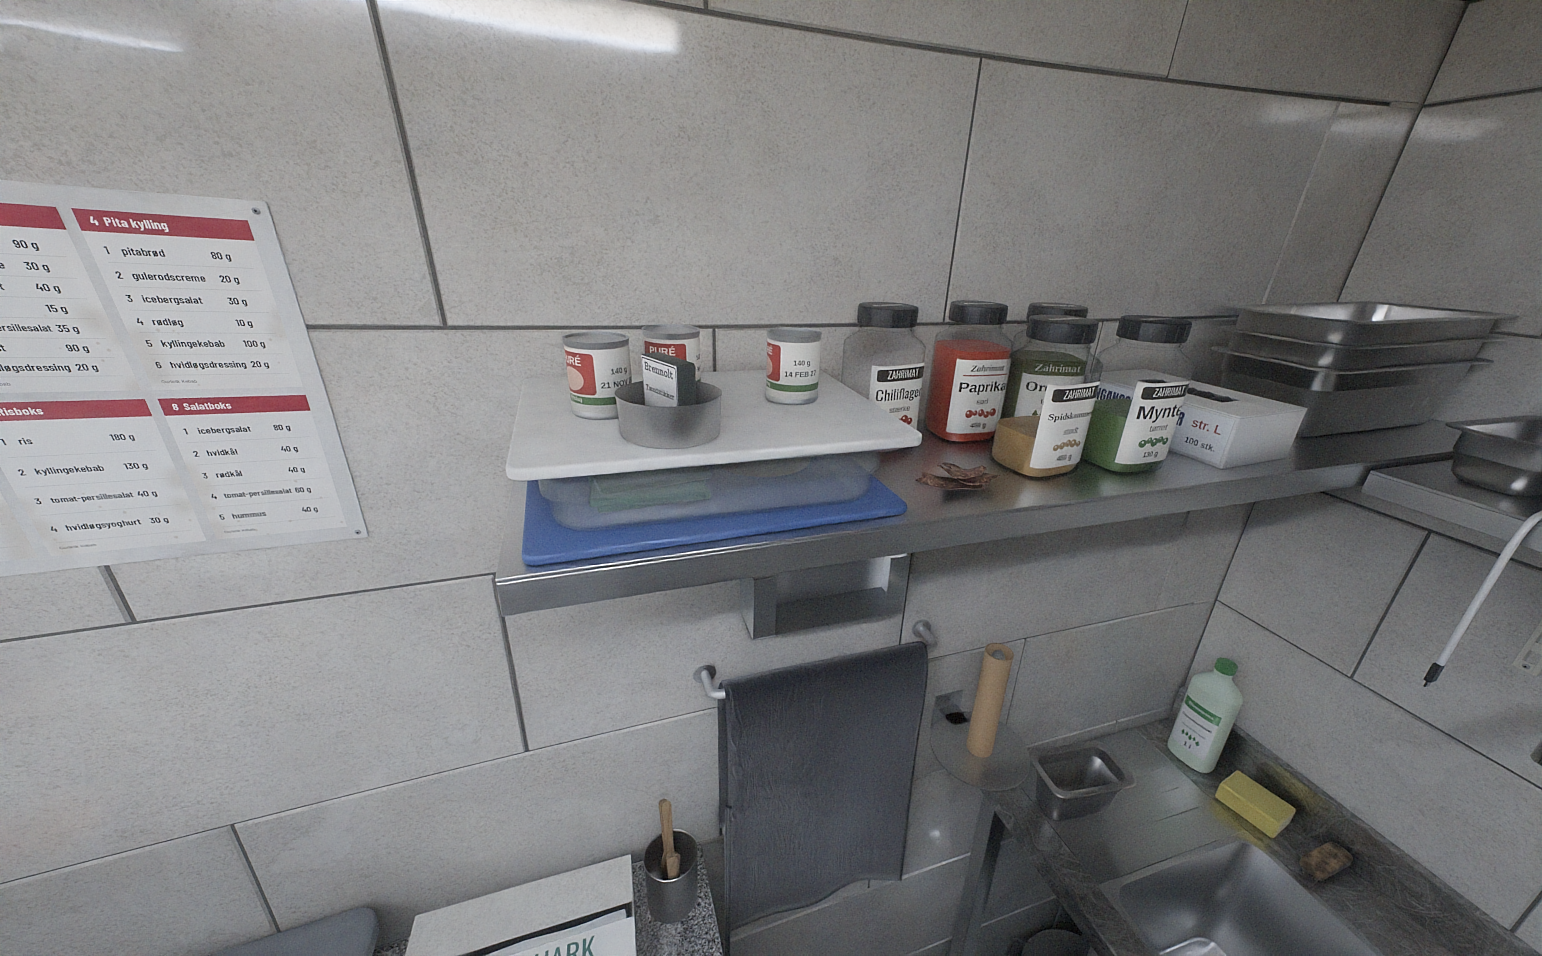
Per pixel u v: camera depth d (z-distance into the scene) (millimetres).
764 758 933
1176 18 773
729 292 716
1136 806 1218
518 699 843
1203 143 859
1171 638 1335
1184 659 1386
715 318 722
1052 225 828
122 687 671
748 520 534
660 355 494
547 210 623
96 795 707
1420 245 973
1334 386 802
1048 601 1145
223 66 515
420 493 690
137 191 525
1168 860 1121
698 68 620
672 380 473
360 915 836
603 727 907
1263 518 1219
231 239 553
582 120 604
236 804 764
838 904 1302
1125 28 756
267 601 683
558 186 618
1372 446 830
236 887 809
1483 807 979
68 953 770
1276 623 1219
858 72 671
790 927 1274
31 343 541
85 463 583
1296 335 816
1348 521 1090
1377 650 1074
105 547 614
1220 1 785
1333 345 775
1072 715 1325
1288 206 956
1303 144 918
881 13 657
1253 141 886
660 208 657
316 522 664
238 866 798
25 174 505
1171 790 1258
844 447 512
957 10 682
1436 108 947
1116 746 1354
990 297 840
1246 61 831
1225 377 913
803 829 1026
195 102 518
